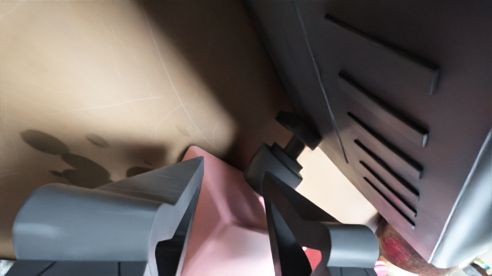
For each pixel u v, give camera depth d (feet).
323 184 0.752
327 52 0.186
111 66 0.338
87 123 0.376
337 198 0.859
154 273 0.177
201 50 0.364
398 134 0.166
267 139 0.527
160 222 0.170
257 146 0.530
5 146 0.360
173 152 0.461
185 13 0.329
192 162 0.311
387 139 0.186
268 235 0.399
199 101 0.412
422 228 0.254
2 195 0.407
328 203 0.859
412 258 0.993
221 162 0.460
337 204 0.895
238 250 0.387
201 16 0.337
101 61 0.331
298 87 0.326
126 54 0.335
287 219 0.301
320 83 0.238
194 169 0.293
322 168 0.688
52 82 0.328
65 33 0.301
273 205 0.364
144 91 0.373
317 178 0.714
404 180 0.209
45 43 0.301
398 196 0.247
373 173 0.271
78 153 0.402
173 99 0.395
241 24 0.361
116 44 0.325
